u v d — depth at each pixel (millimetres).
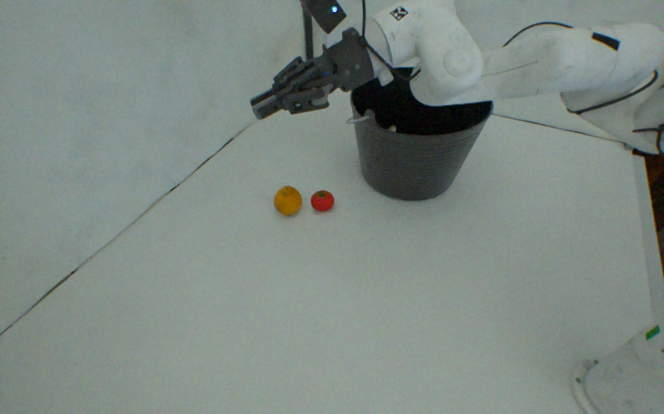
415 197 908
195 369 638
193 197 951
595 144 1092
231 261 803
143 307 726
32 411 594
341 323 696
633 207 904
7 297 682
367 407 592
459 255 806
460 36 465
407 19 469
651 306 716
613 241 828
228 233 861
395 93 1003
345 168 1028
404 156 797
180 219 896
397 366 637
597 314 702
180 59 866
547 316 700
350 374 629
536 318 698
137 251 827
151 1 755
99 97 725
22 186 647
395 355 651
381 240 840
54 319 710
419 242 834
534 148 1082
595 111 577
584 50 475
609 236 839
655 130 525
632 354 500
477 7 1042
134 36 745
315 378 625
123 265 799
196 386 618
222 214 906
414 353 653
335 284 758
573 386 602
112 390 616
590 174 995
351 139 1128
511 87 548
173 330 690
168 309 722
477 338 671
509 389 608
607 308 711
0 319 682
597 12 933
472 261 794
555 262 790
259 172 1020
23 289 705
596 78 495
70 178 718
